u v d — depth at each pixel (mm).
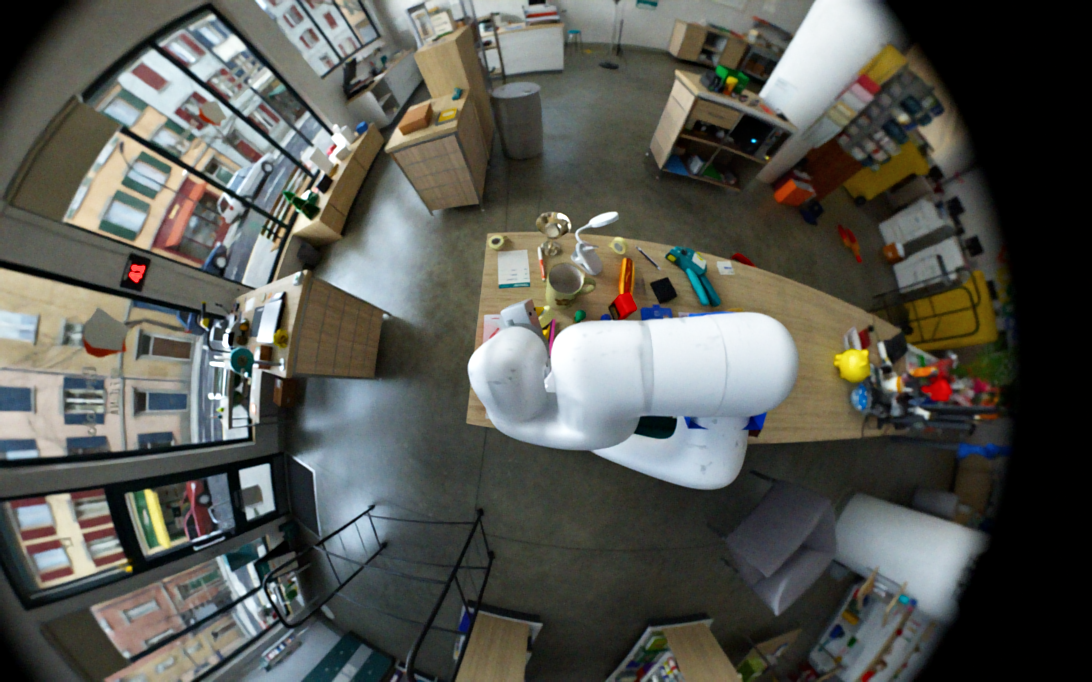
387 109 2543
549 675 974
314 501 2067
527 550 1356
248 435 1876
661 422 478
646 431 440
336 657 1208
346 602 1828
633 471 1220
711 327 89
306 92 1286
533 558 1331
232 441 1651
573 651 1002
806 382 272
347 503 1898
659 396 110
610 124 1463
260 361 845
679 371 98
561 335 169
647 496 1153
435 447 1669
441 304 1784
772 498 537
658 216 1296
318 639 1513
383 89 2087
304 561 2126
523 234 659
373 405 1884
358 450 1896
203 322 774
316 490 2064
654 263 515
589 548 1218
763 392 61
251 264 3634
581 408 152
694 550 910
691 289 477
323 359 1247
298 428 2233
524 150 1585
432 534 1594
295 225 2118
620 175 1417
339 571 1888
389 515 1733
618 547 1148
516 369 187
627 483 1220
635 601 976
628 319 541
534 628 1094
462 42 659
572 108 1624
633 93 1363
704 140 704
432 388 1727
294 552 1885
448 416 1665
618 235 1406
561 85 1711
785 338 51
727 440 110
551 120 1689
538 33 1113
